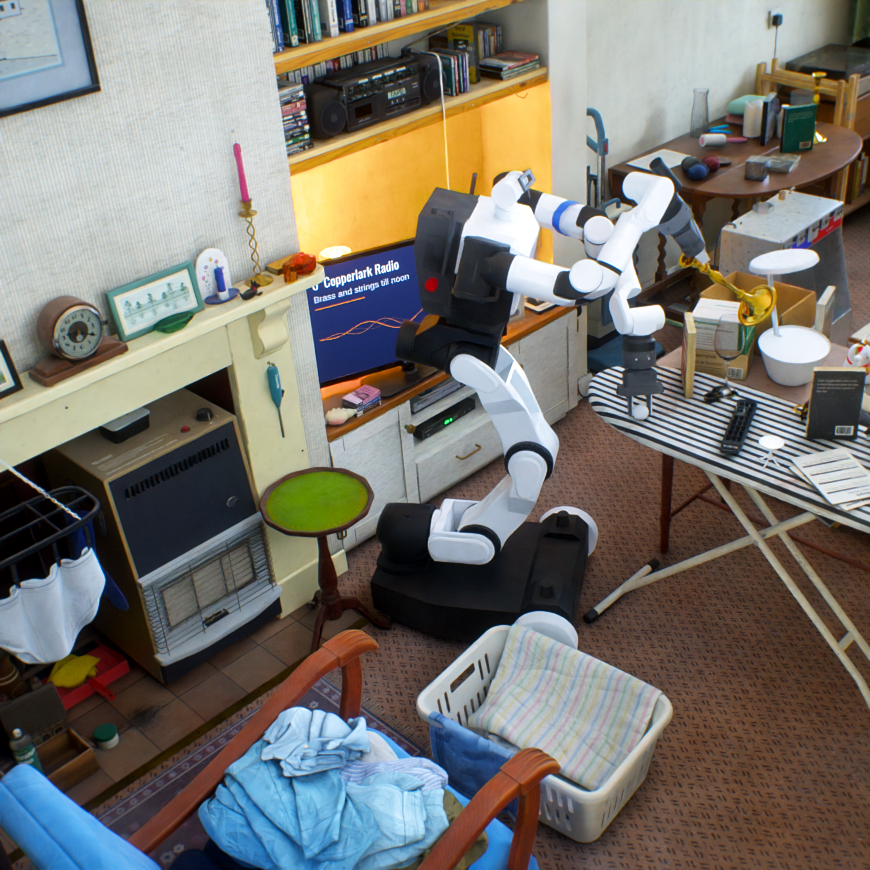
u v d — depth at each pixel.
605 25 4.710
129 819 3.134
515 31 4.079
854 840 2.930
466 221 3.008
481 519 3.548
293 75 3.583
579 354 4.749
